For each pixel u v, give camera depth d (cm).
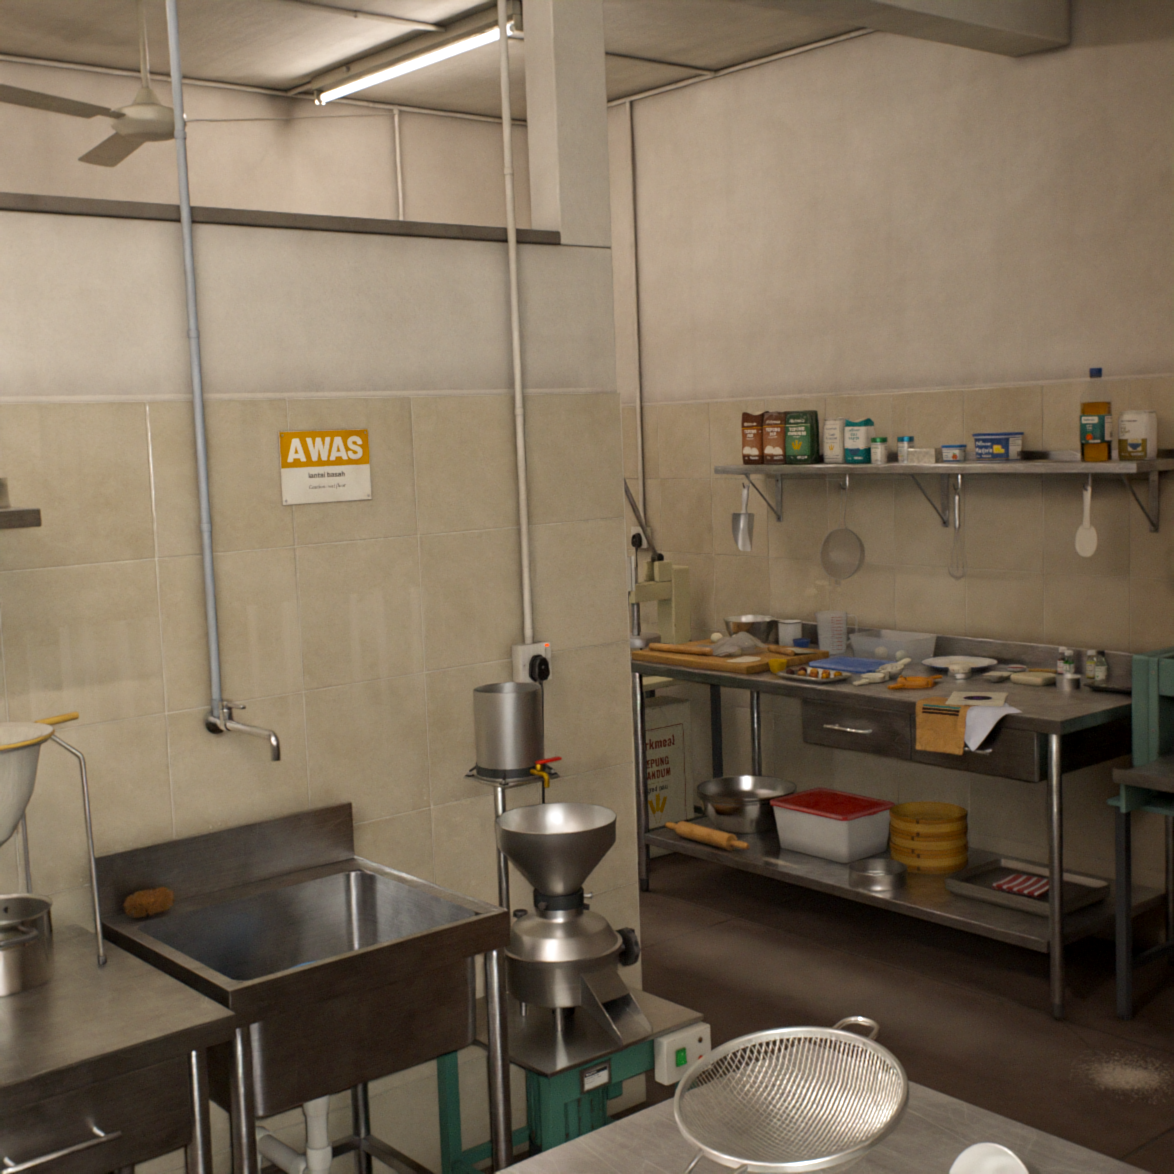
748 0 406.8
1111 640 478.3
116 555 289.6
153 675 295.5
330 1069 263.2
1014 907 452.9
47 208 277.7
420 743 336.0
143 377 291.8
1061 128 476.2
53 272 280.0
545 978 314.0
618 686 372.2
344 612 321.9
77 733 286.6
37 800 282.5
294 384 312.3
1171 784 392.1
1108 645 479.3
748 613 597.6
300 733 316.7
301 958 306.6
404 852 334.8
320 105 600.4
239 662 307.0
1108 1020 425.7
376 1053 269.0
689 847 534.8
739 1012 440.3
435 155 635.6
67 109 413.6
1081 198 473.1
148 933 285.7
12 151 526.3
